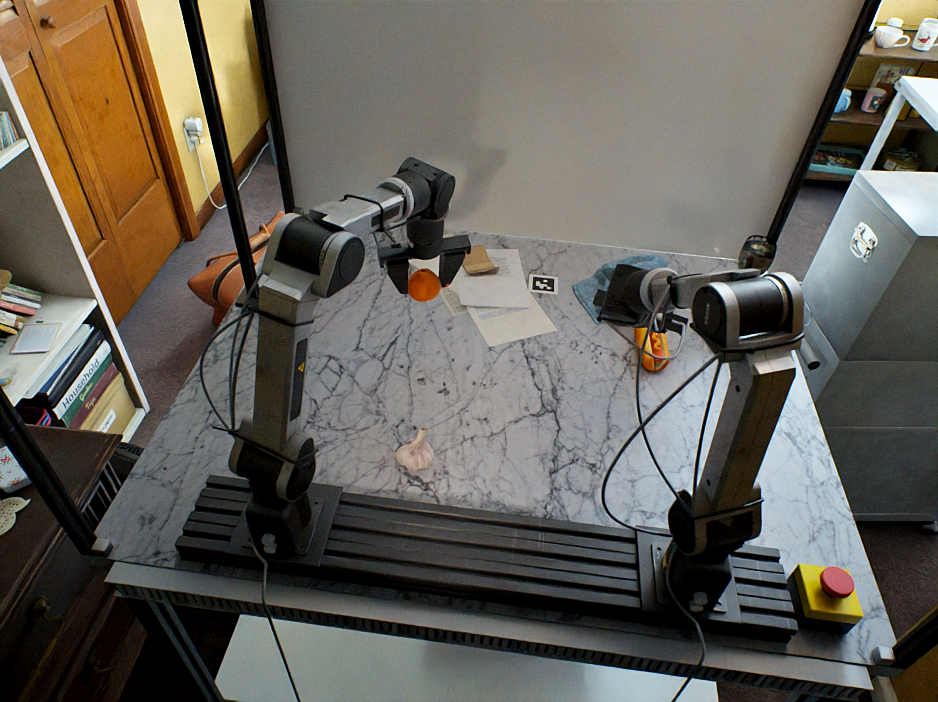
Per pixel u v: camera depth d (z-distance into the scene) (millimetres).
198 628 1717
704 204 1446
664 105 1312
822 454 1121
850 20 1172
